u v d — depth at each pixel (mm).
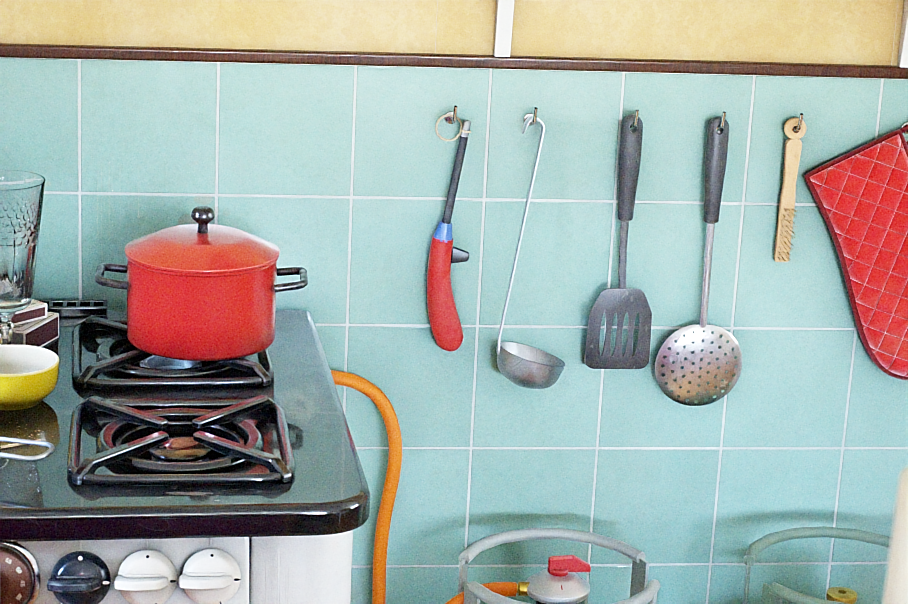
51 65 2272
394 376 2426
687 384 2442
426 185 2362
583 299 2425
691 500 2518
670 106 2368
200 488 1850
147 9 2274
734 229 2421
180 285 2095
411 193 2363
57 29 2269
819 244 2439
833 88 2385
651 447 2492
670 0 2340
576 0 2327
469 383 2439
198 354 2115
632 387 2465
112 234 2336
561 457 2481
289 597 1885
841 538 2452
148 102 2297
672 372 2465
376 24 2308
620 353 2419
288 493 1848
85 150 2304
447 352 2425
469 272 2399
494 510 2491
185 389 2098
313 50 2309
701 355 2429
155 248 2122
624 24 2341
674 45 2355
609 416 2473
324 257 2373
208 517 1809
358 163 2345
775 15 2359
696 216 2411
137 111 2298
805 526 2546
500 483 2482
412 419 2444
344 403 2429
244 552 1845
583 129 2364
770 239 2430
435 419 2448
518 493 2488
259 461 1881
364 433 2442
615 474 2496
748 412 2492
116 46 2276
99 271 2154
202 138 2316
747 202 2414
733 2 2349
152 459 1945
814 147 2403
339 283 2384
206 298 2099
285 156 2333
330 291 2386
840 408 2505
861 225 2405
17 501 1802
